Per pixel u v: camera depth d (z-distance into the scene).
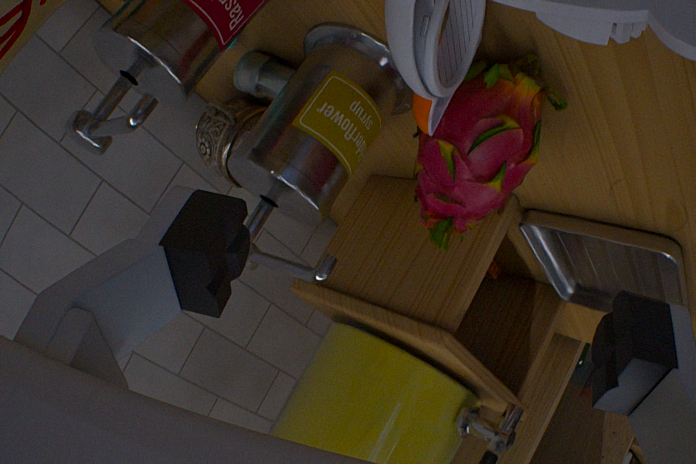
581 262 0.485
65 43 0.434
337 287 0.507
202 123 0.508
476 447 0.735
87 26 0.446
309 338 0.810
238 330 0.714
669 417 0.083
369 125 0.360
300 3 0.337
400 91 0.377
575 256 0.481
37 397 0.056
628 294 0.091
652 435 0.088
